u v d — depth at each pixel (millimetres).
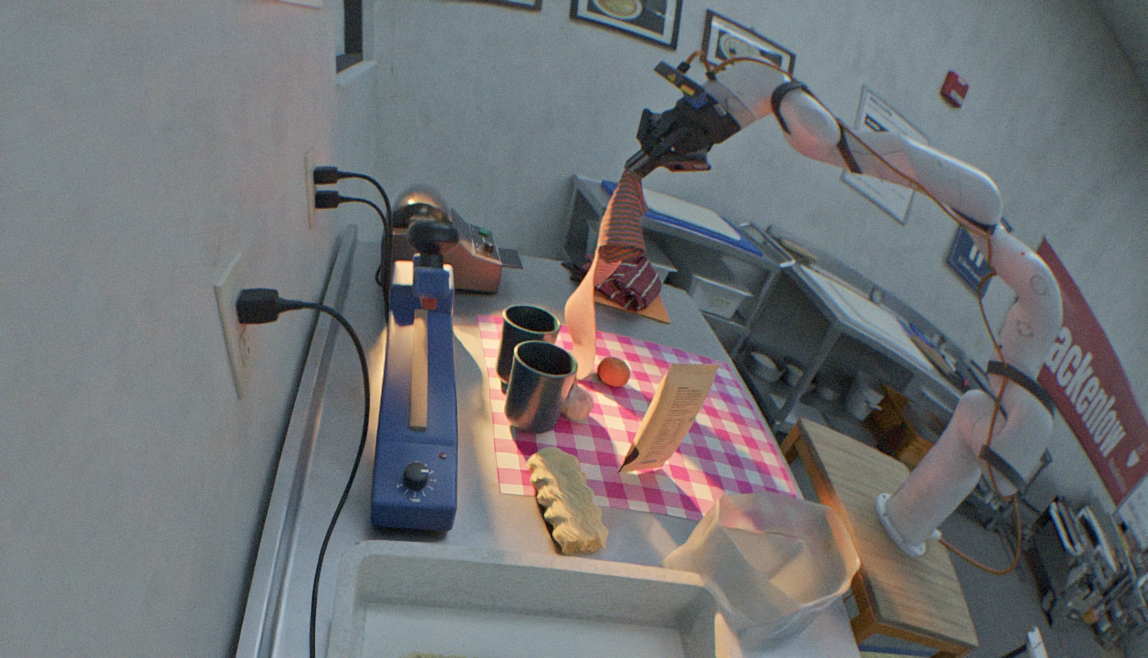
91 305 198
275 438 596
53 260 161
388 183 1582
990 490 1603
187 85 200
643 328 787
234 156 308
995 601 1587
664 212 1232
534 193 1540
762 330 1822
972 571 1662
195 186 263
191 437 347
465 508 588
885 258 1150
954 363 1236
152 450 291
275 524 529
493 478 609
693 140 348
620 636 504
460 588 509
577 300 643
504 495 597
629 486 607
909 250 1013
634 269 788
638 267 790
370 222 1511
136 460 273
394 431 547
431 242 377
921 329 1335
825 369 1872
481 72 1099
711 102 286
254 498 535
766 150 1017
